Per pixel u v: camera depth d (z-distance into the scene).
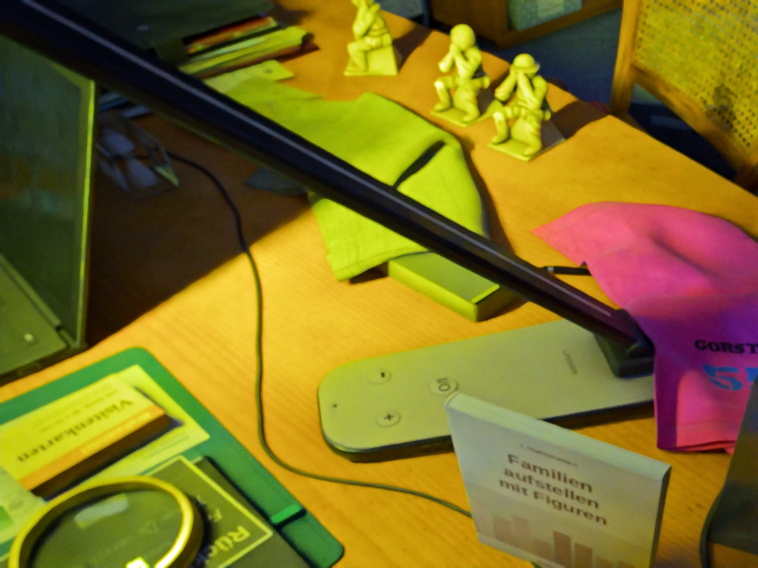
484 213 0.775
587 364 0.619
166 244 0.765
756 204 0.814
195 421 0.600
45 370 0.643
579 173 0.857
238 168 0.864
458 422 0.406
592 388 0.601
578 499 0.416
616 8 2.989
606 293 0.709
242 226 0.786
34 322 0.662
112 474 0.563
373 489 0.558
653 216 0.769
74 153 0.569
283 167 0.398
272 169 0.398
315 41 1.103
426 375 0.610
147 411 0.579
